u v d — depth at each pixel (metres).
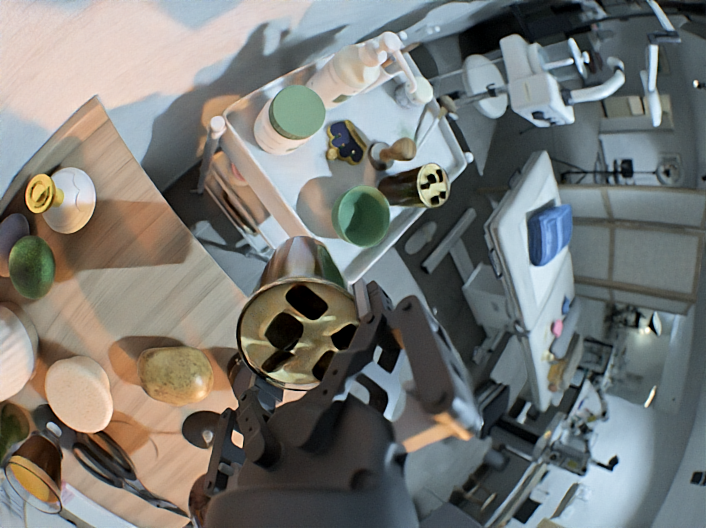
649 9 1.594
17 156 0.125
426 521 1.813
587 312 4.598
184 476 0.319
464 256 1.855
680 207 0.879
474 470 2.744
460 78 1.801
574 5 1.411
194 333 0.327
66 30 0.076
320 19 0.429
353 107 0.499
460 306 2.019
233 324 0.355
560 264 1.414
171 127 0.472
